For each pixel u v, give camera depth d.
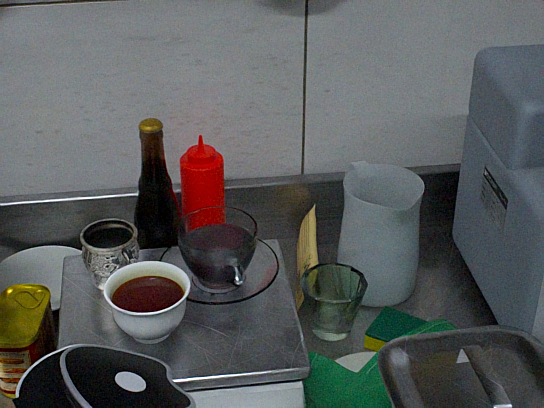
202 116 1.180
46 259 1.205
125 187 1.214
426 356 0.851
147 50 1.121
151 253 1.088
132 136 1.181
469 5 1.152
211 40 1.126
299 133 1.215
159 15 1.099
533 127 0.974
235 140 1.206
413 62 1.183
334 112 1.206
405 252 1.110
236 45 1.135
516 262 1.006
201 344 0.952
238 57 1.144
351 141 1.233
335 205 1.256
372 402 0.968
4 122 1.144
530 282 0.975
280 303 1.010
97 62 1.120
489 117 1.054
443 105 1.224
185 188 1.143
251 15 1.117
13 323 0.994
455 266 1.220
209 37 1.124
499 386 0.779
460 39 1.175
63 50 1.105
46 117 1.149
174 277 0.967
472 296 1.166
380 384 0.983
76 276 1.049
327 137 1.225
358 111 1.210
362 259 1.113
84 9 1.082
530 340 0.866
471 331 0.876
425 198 1.271
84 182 1.207
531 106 0.965
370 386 1.011
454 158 1.272
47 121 1.152
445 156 1.268
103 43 1.108
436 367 0.839
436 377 0.828
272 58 1.151
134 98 1.153
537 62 1.047
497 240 1.058
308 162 1.241
